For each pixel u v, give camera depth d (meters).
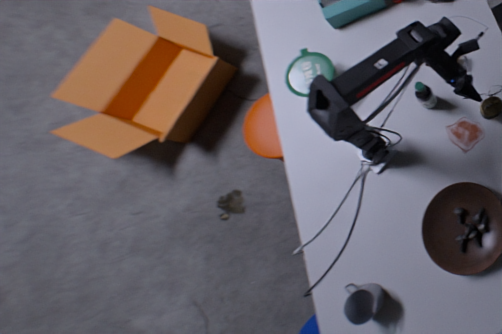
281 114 1.091
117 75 1.723
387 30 1.184
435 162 1.044
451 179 1.029
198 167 1.763
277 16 1.201
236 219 1.685
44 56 1.956
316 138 1.067
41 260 1.627
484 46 1.166
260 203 1.709
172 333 1.536
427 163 1.044
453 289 0.938
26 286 1.593
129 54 1.751
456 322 0.914
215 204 1.707
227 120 1.840
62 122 1.836
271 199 1.715
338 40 1.172
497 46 1.166
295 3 1.217
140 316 1.556
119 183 1.738
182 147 1.795
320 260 0.960
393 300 0.929
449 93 1.113
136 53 1.766
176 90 1.889
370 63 0.680
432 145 1.061
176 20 1.719
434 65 0.824
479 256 0.942
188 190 1.728
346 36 1.177
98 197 1.717
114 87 1.714
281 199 1.715
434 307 0.924
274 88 1.118
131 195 1.720
